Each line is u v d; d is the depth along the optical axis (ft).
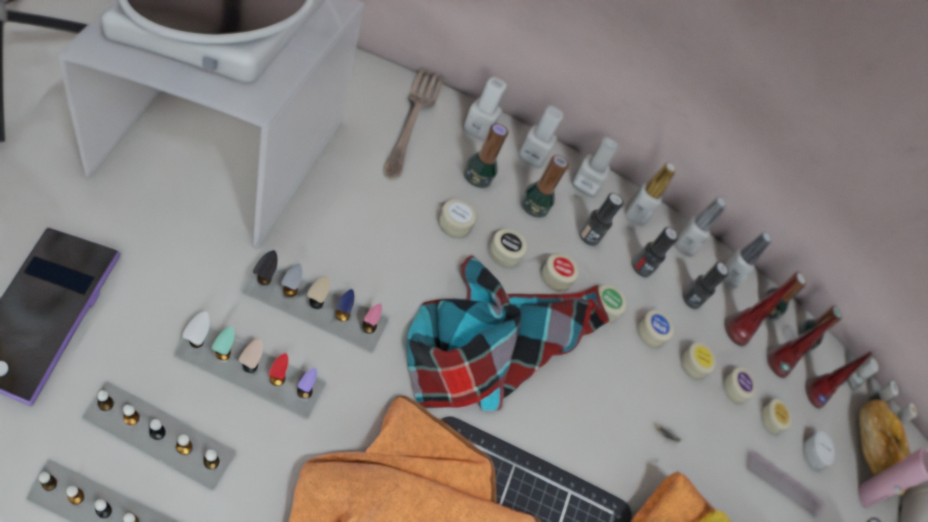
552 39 1.777
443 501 1.752
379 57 2.187
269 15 1.432
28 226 1.976
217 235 1.985
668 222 2.084
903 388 1.917
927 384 1.789
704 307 2.011
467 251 2.005
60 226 1.978
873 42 1.126
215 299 1.936
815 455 1.854
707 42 1.404
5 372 1.824
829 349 2.020
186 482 1.816
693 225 1.937
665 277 2.027
